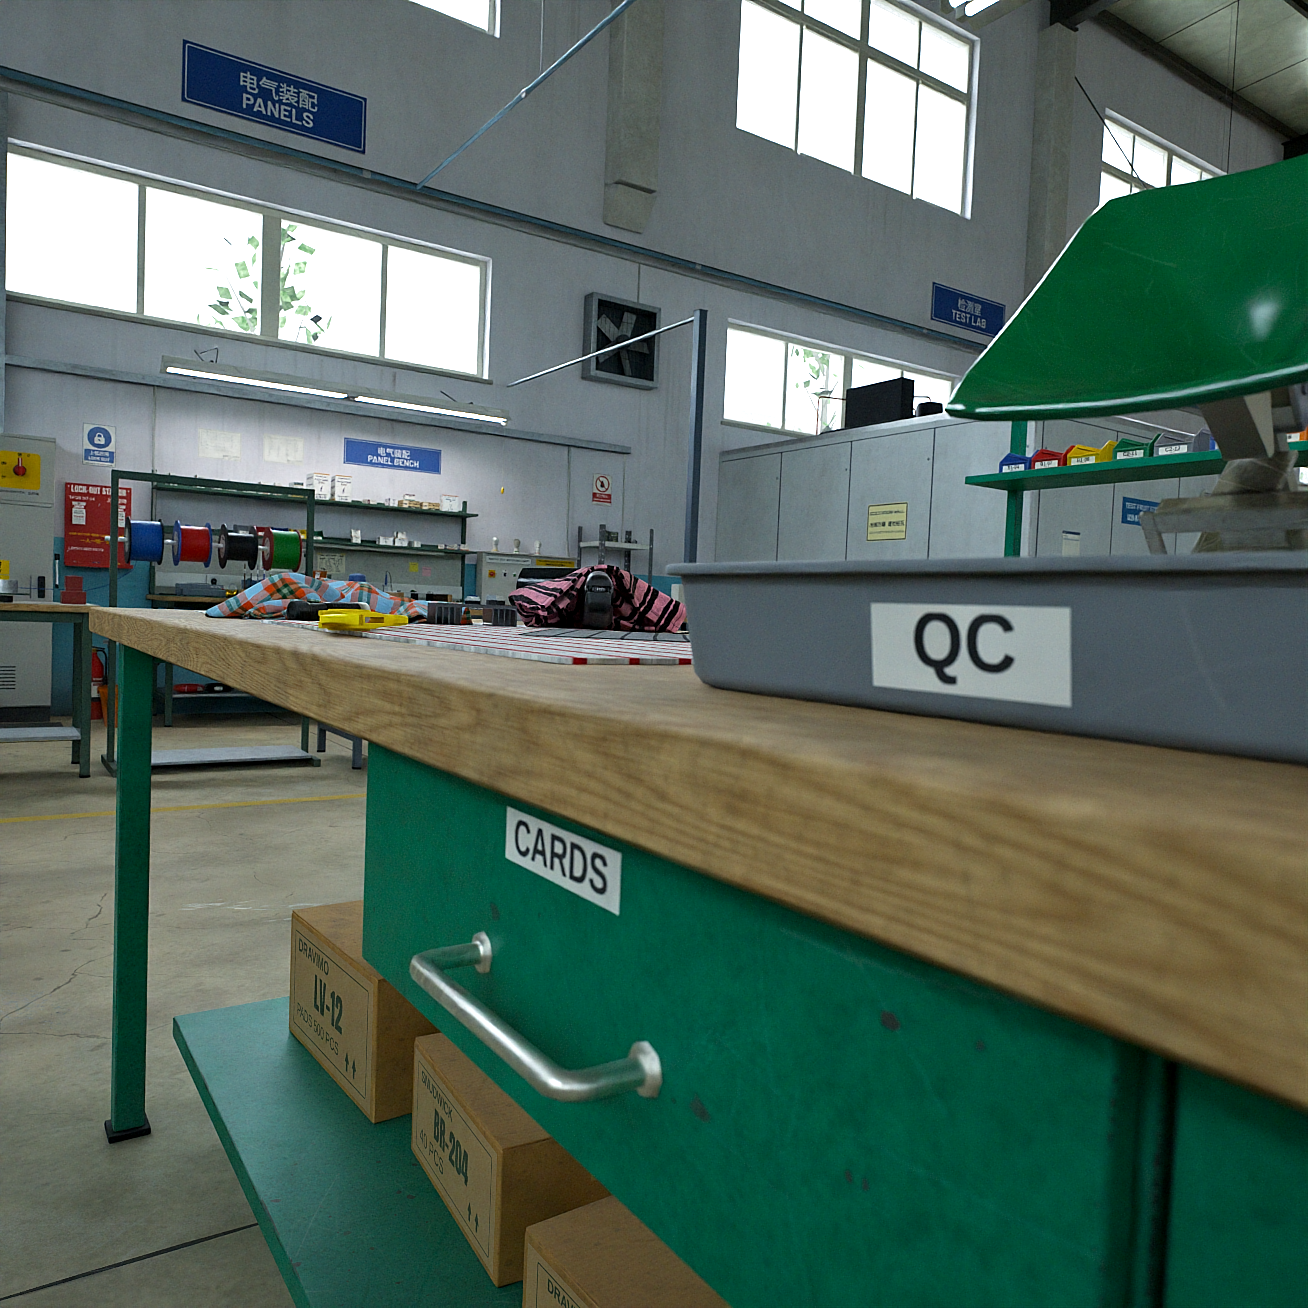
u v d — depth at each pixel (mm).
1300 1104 149
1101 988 173
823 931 271
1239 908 154
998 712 299
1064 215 12191
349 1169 1252
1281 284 387
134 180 6965
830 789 227
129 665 1577
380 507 7668
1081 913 176
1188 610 251
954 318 11570
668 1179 329
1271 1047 150
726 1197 304
